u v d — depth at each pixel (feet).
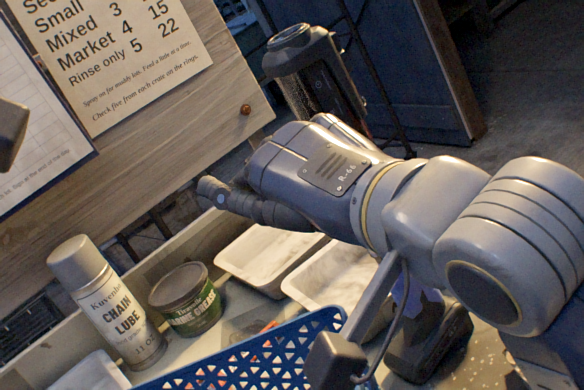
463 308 1.942
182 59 2.869
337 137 1.347
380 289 1.059
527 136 8.562
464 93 8.873
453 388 1.836
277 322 2.577
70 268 2.506
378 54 9.332
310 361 1.004
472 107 8.996
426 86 8.905
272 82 15.604
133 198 2.850
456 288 0.968
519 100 9.610
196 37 2.888
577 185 0.897
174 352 2.756
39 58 2.406
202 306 2.743
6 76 2.337
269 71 1.573
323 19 9.892
